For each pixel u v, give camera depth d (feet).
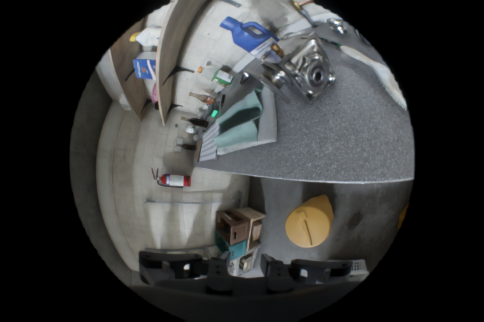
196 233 3.192
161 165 2.709
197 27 0.420
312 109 0.506
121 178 1.611
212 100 2.109
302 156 0.557
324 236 1.143
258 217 3.683
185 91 2.110
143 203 2.093
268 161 0.777
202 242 3.265
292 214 1.923
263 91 0.803
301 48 0.214
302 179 0.536
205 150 2.125
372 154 0.191
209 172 3.846
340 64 0.232
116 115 1.317
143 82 1.213
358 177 0.257
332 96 0.374
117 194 1.378
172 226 2.639
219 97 2.159
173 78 1.519
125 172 1.757
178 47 0.677
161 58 0.519
